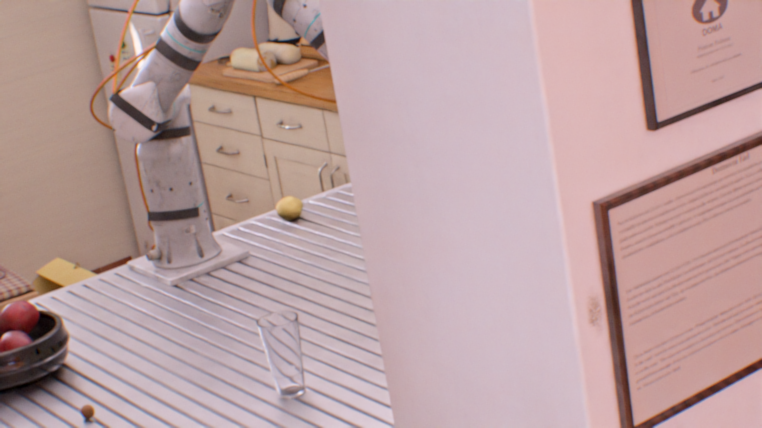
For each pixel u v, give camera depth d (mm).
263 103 5648
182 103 3823
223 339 3462
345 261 3784
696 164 2185
